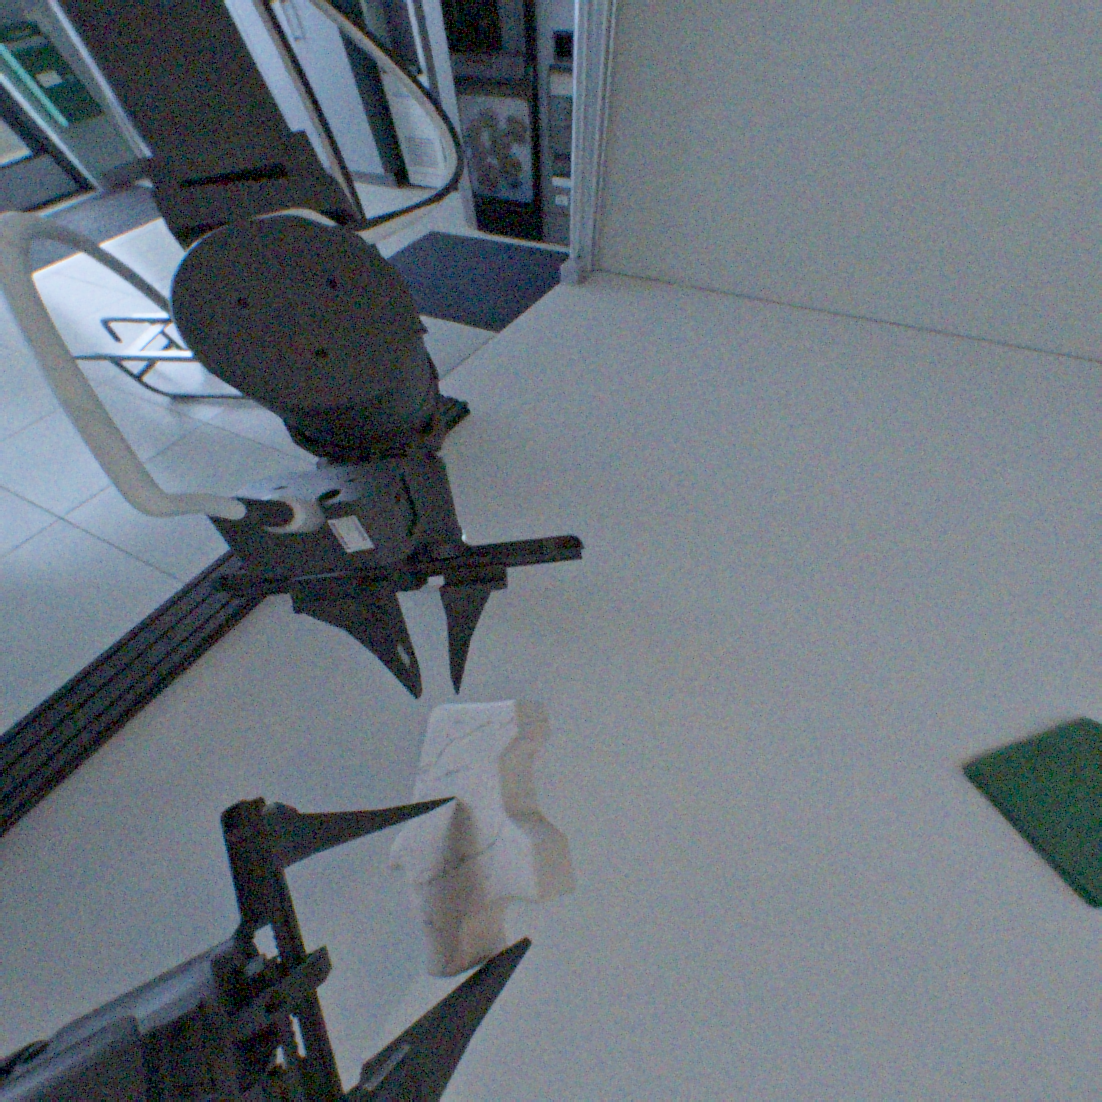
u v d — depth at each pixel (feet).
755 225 1.643
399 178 9.426
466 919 0.635
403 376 0.406
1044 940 0.796
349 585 0.616
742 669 1.074
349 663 1.133
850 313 1.774
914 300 1.642
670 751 0.988
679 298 1.911
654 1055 0.747
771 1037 0.751
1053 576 1.157
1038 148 1.205
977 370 1.579
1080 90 1.097
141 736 1.065
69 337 6.853
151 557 4.590
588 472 1.425
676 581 1.206
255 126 0.499
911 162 1.329
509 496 1.390
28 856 0.946
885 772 0.945
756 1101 0.714
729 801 0.932
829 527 1.271
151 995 0.485
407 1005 0.795
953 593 1.147
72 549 4.697
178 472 5.210
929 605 1.134
